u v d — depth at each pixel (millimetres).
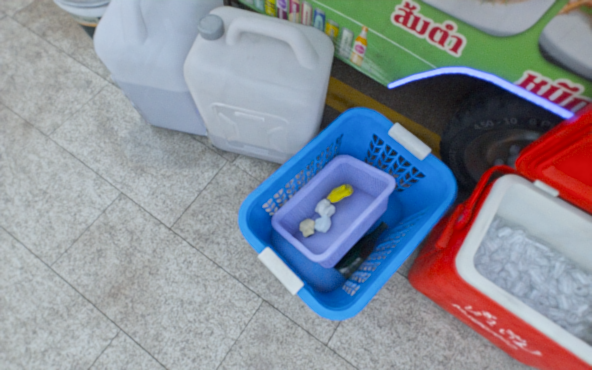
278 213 890
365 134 927
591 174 604
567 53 525
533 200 689
